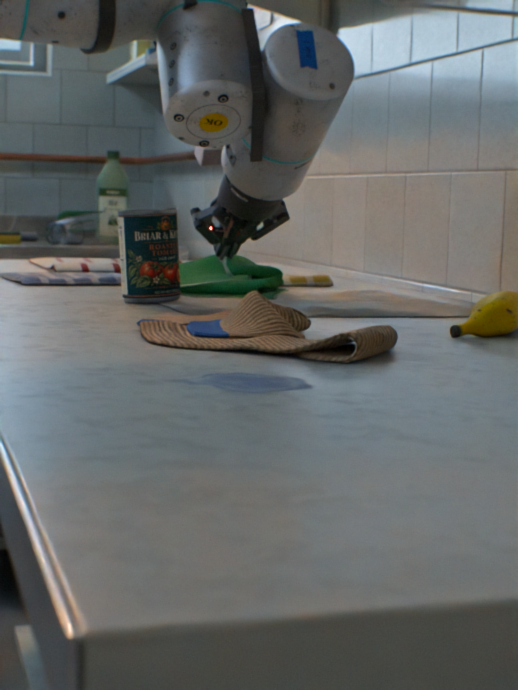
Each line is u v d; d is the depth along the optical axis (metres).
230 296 1.440
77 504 0.464
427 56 1.641
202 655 0.337
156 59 2.788
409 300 1.483
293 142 1.265
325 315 1.252
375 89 1.825
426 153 1.649
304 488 0.500
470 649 0.362
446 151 1.587
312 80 1.202
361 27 1.877
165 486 0.497
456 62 1.554
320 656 0.348
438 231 1.615
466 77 1.527
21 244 2.949
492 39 1.457
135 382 0.773
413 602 0.360
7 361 0.853
